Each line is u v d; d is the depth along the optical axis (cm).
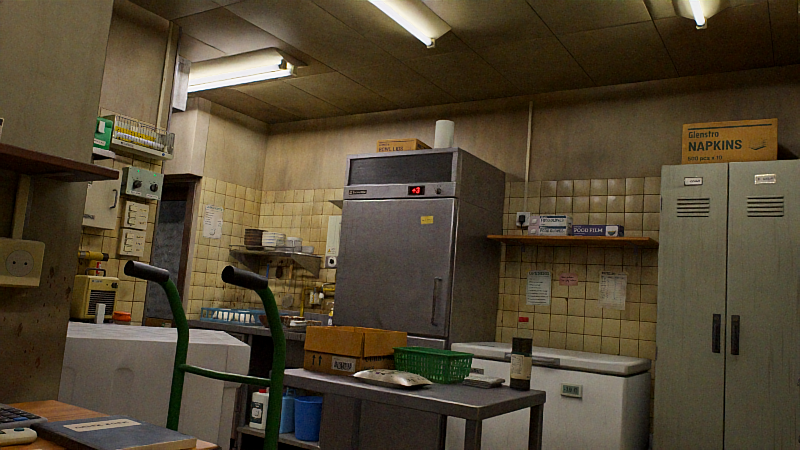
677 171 297.6
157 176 316.1
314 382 201.3
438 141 369.7
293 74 368.7
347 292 367.2
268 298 120.6
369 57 357.7
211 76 392.0
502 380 217.4
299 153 494.6
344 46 344.8
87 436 92.1
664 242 296.2
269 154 512.0
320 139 485.0
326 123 484.1
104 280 273.4
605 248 358.6
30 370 122.7
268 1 298.2
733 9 271.2
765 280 272.2
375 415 345.2
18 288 120.7
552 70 355.4
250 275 116.1
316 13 306.9
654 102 355.8
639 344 341.6
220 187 474.0
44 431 94.0
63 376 174.5
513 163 396.4
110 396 178.6
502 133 403.4
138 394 181.3
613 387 284.5
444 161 345.9
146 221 314.9
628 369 283.3
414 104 436.2
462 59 350.0
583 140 374.5
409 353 221.0
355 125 468.6
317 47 349.2
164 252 493.1
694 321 284.6
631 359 311.3
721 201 285.8
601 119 370.5
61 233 127.7
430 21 300.6
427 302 338.1
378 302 354.7
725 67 332.4
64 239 128.3
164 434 97.0
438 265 337.7
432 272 339.1
